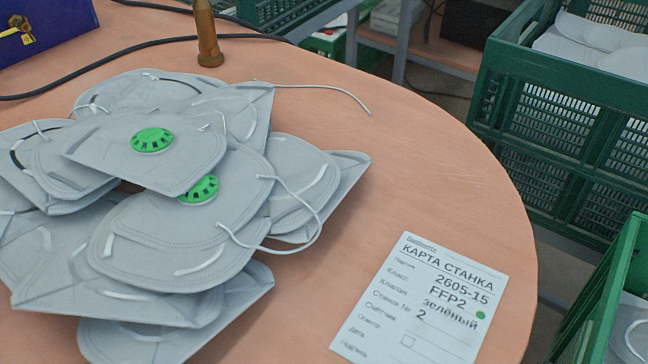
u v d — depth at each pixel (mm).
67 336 408
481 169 560
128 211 446
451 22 1500
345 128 612
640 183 698
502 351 402
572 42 869
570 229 801
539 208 824
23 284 381
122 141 489
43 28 724
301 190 475
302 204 461
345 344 404
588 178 731
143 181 448
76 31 767
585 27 911
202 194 445
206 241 418
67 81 681
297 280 450
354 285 446
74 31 765
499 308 431
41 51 736
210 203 448
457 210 514
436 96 1971
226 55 736
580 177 748
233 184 466
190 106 581
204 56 705
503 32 717
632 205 738
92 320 392
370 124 619
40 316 421
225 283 425
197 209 442
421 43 1545
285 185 480
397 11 1570
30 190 471
